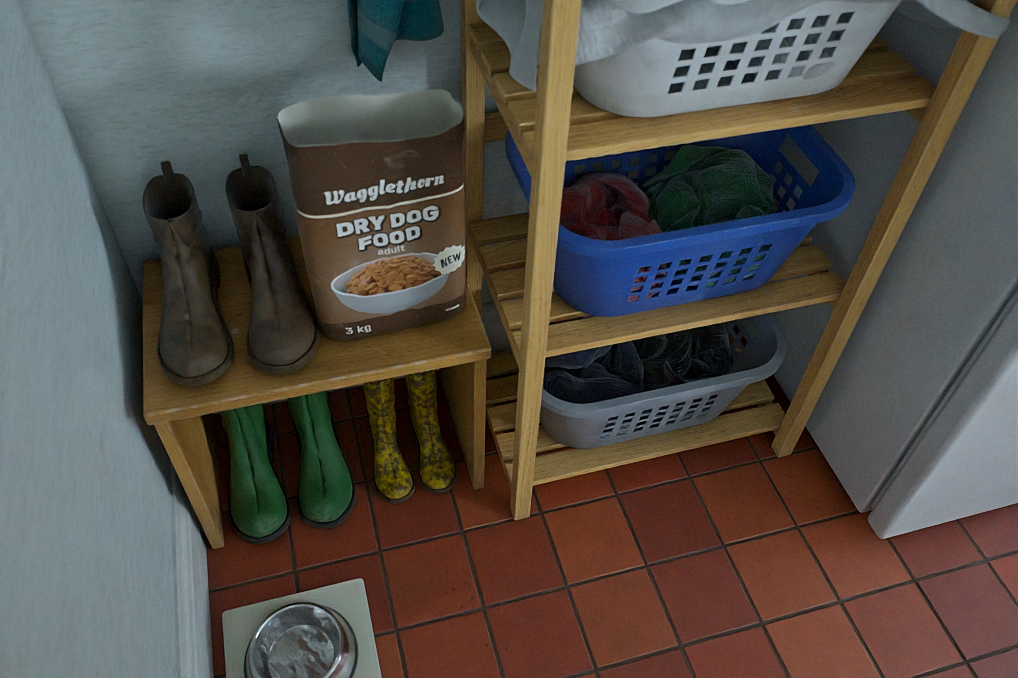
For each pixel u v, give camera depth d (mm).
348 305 1283
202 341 1268
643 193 1434
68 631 863
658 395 1511
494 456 1749
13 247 920
